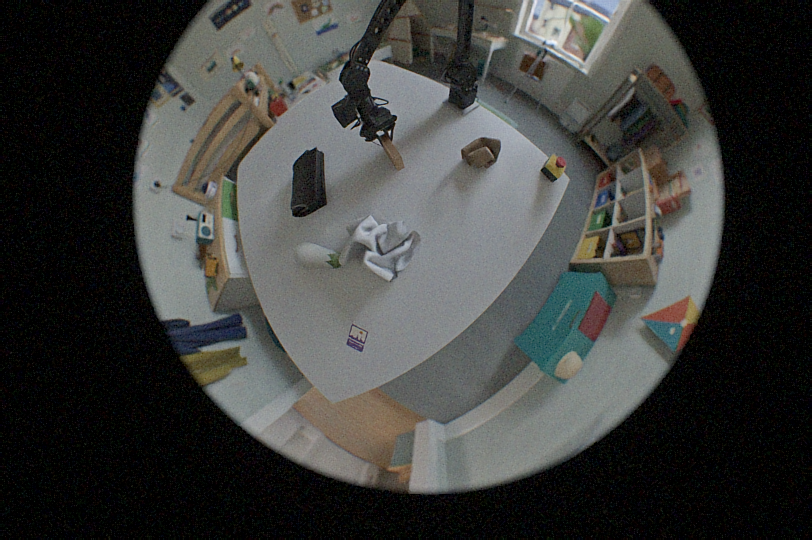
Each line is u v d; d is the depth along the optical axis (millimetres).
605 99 936
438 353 821
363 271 365
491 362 757
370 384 231
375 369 256
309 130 566
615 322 363
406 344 293
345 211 424
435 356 810
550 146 1479
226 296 258
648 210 399
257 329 378
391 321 317
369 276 360
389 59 2028
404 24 1583
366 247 327
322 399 495
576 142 1473
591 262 763
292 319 292
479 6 1139
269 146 560
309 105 653
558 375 345
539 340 620
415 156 485
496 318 910
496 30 1361
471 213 417
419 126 534
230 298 283
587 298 548
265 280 330
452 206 425
